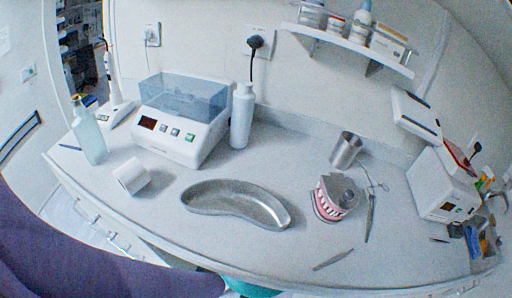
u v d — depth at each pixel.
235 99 0.378
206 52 0.487
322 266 0.270
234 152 0.460
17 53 0.323
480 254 0.217
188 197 0.329
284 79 0.487
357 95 0.450
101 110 0.464
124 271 0.065
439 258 0.262
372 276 0.257
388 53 0.310
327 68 0.431
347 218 0.357
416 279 0.235
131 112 0.531
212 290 0.259
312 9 0.294
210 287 0.245
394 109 0.367
